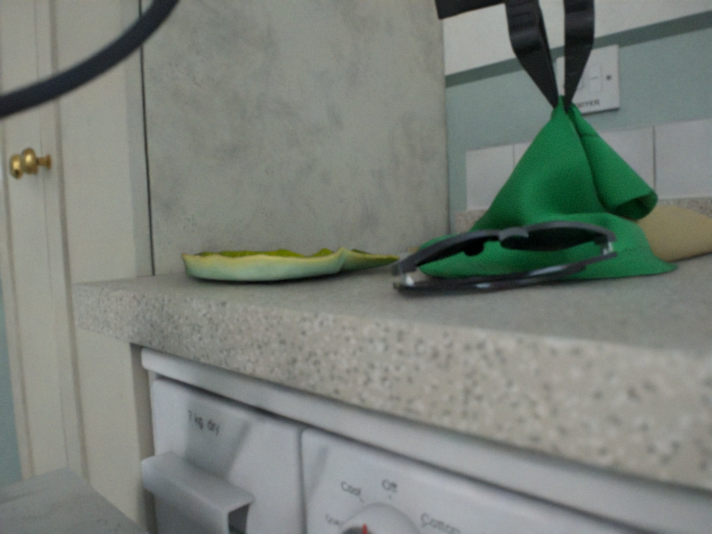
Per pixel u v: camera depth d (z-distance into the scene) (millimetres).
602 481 204
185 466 416
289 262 358
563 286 299
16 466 918
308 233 681
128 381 485
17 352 862
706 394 138
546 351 168
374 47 765
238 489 375
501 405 180
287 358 258
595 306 225
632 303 228
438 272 353
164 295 339
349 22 727
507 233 293
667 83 671
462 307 238
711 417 137
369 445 298
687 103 657
